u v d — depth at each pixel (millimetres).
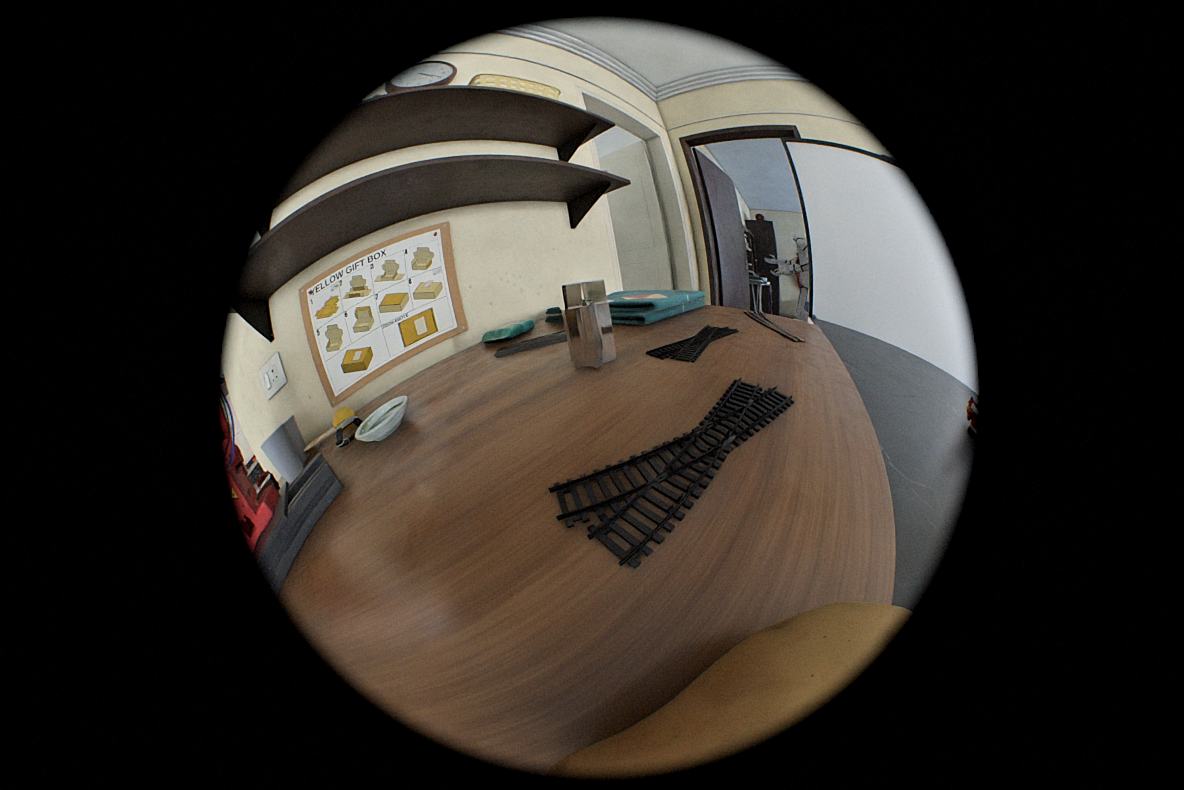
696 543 68
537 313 675
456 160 169
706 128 548
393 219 233
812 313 610
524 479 114
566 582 63
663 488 94
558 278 686
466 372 317
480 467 125
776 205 2291
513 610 50
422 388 305
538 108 195
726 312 438
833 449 78
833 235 341
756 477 86
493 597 55
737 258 1546
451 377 314
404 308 371
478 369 315
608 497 95
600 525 80
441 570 61
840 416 96
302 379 168
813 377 149
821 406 112
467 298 502
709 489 90
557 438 143
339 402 274
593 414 160
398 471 124
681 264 1326
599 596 56
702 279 1417
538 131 311
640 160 947
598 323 224
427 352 463
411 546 69
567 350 307
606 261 803
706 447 110
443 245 383
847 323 482
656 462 109
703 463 104
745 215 2698
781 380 156
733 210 1337
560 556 73
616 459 119
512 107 163
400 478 116
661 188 1045
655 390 176
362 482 109
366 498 93
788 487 74
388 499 96
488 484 112
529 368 269
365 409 301
